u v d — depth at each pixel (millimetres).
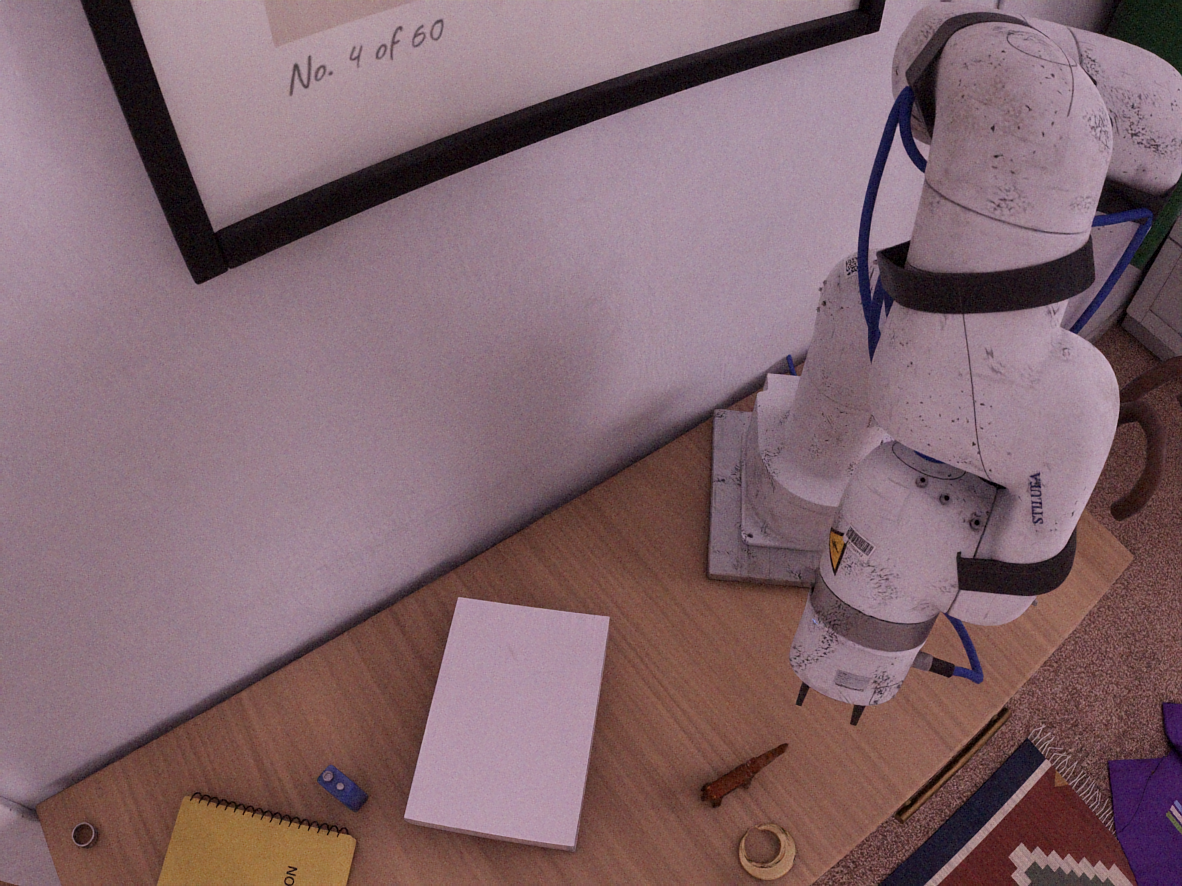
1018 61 272
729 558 705
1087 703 1385
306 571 621
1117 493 1674
